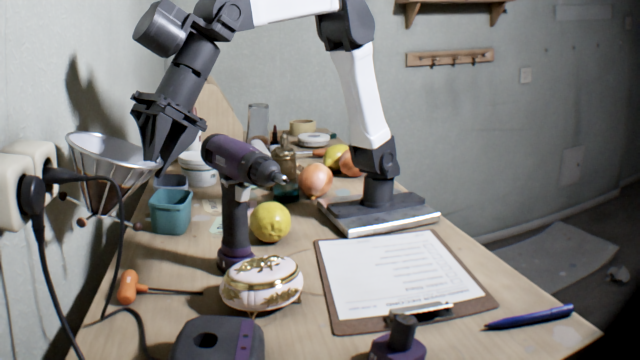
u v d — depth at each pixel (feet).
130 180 1.782
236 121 4.517
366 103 2.664
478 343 1.162
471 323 1.318
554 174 6.484
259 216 2.478
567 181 6.437
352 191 3.358
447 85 6.636
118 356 1.329
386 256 2.121
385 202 2.686
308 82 6.972
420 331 1.365
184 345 1.220
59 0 2.148
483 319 1.319
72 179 1.488
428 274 1.827
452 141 6.563
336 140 5.265
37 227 1.249
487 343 1.141
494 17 6.571
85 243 2.312
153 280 2.011
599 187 6.434
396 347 1.152
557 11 6.728
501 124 6.577
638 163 6.766
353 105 2.698
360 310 1.609
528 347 1.009
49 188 1.528
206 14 2.264
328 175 3.249
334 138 5.383
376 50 6.683
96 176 1.504
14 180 1.214
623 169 6.766
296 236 2.567
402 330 1.155
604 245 4.483
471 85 6.634
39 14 1.878
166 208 2.620
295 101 6.949
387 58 6.673
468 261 1.886
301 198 3.286
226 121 4.514
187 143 1.999
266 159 1.957
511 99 6.610
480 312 1.376
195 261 2.253
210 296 1.861
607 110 6.568
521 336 1.099
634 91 6.912
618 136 6.518
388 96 6.627
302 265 2.160
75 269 2.068
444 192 6.493
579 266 4.440
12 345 1.186
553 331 1.036
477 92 6.624
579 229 5.349
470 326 1.299
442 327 1.352
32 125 1.739
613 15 6.721
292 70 6.986
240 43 7.018
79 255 2.172
